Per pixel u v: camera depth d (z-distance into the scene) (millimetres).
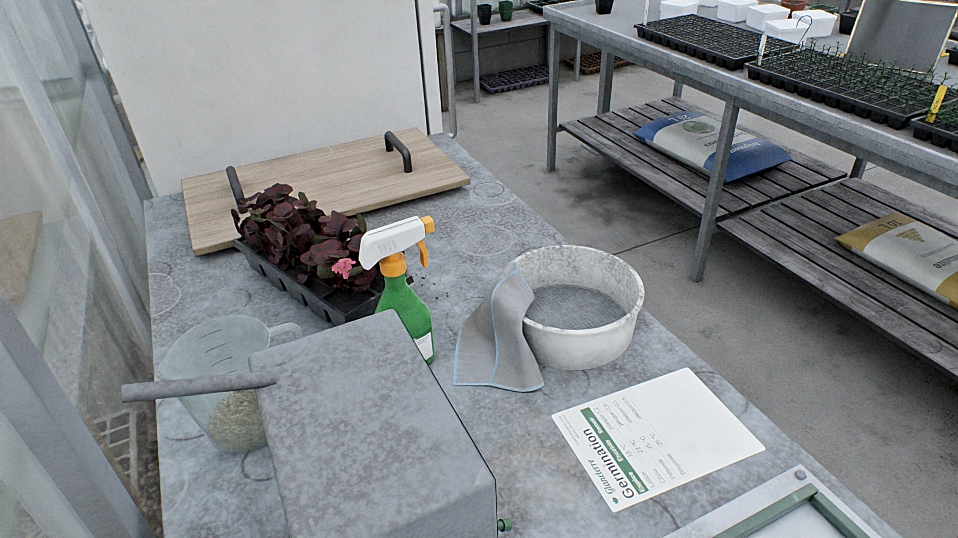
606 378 825
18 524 1664
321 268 874
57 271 2655
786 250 2114
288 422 541
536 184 3122
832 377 1974
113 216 3032
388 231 734
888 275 1977
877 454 1732
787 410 1872
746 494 662
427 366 594
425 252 772
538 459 724
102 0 1170
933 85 1725
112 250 1065
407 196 1210
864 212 2293
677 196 2447
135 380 2094
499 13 4308
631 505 670
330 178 1276
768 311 2249
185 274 1065
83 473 568
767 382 1968
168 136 1346
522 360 813
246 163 1452
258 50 1336
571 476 703
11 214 3091
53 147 945
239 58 1328
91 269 2657
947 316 1814
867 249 2007
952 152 1488
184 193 1248
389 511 466
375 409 550
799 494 644
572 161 3318
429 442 517
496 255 1073
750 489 680
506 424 768
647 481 693
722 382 811
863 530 624
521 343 811
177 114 1331
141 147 1334
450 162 1315
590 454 725
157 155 1356
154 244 1149
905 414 1842
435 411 545
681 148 2631
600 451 728
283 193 1030
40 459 541
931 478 1663
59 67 4421
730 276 2430
